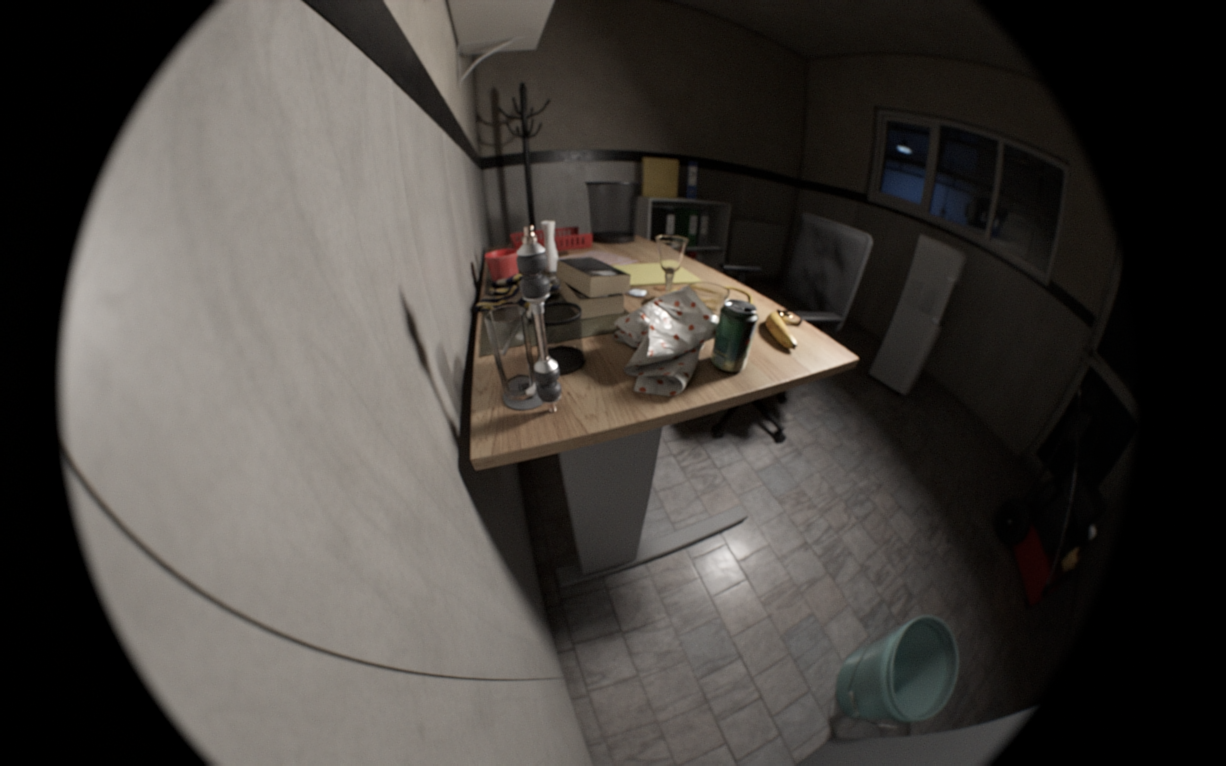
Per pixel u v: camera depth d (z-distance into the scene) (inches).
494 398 17.95
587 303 25.35
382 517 6.13
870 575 28.46
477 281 38.49
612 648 27.04
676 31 54.38
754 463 47.61
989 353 42.68
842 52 45.30
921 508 34.21
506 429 15.87
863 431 51.10
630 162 81.91
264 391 3.09
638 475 22.37
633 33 53.75
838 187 81.85
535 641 18.52
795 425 54.10
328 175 4.72
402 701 3.42
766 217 106.20
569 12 45.83
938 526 30.30
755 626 27.24
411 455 9.05
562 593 32.56
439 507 10.33
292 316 3.96
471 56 44.92
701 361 20.75
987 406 44.80
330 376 5.21
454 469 13.66
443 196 19.79
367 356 7.15
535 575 31.44
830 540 34.48
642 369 19.73
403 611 5.35
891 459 44.22
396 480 7.50
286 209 3.41
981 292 41.70
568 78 60.64
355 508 5.11
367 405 6.77
